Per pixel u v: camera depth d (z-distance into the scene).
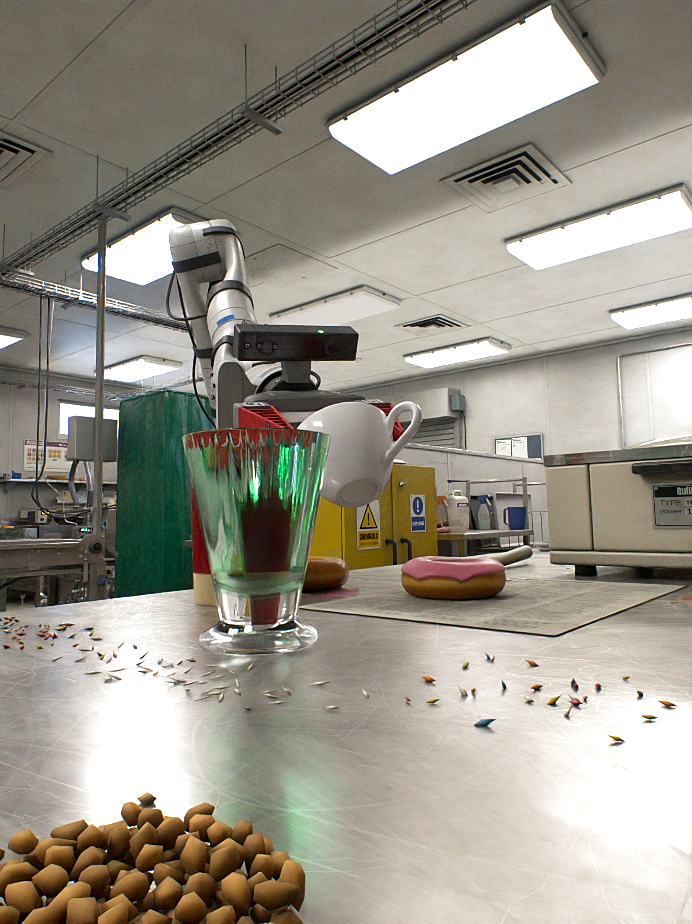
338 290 5.801
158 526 3.944
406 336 7.338
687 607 0.465
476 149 3.599
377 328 7.002
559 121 3.356
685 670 0.283
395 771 0.178
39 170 3.725
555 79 2.900
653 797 0.159
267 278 5.460
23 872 0.111
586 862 0.130
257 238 4.689
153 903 0.108
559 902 0.117
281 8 2.575
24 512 8.365
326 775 0.176
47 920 0.096
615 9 2.614
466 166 3.773
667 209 4.176
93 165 3.684
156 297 5.889
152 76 2.955
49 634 0.391
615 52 2.859
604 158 3.711
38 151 3.527
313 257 5.052
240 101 3.144
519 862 0.130
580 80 2.910
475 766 0.180
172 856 0.122
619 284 5.789
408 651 0.334
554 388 8.138
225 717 0.229
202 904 0.099
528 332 7.273
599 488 0.691
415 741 0.201
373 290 5.765
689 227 4.450
